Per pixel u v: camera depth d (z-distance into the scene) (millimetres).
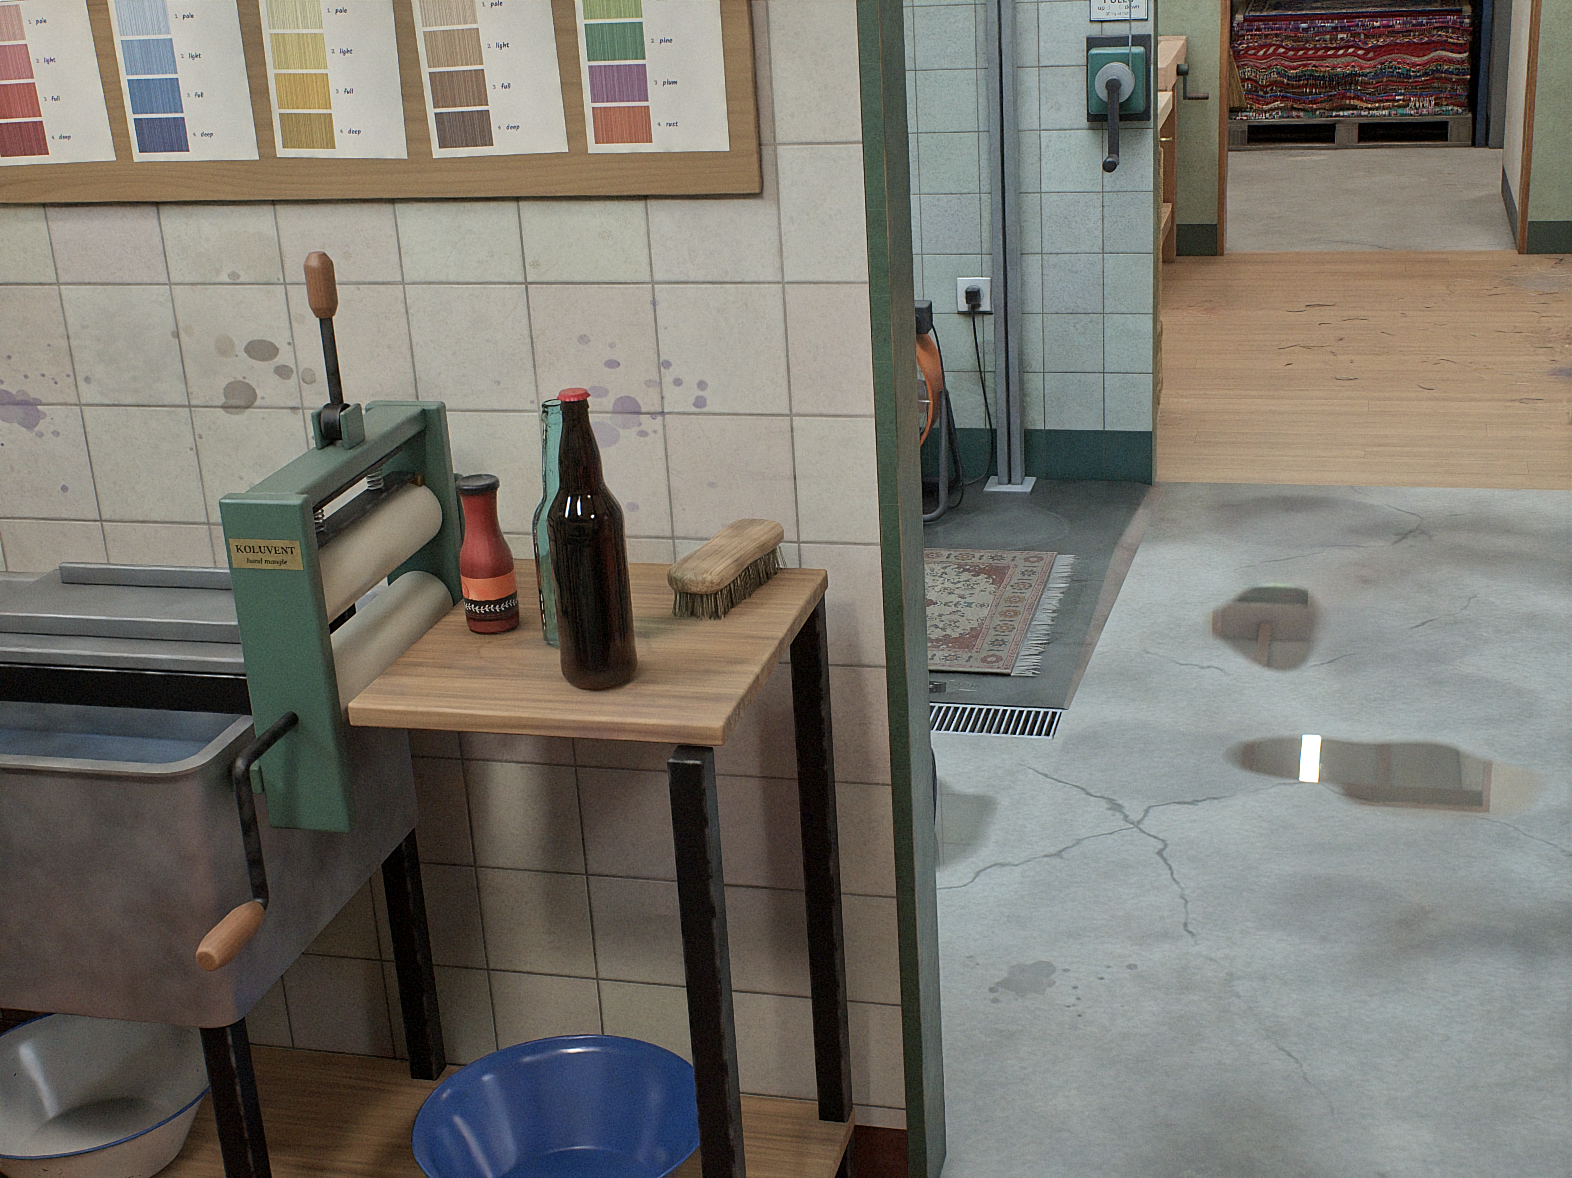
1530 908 3338
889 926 2585
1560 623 4409
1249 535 5022
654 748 2580
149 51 2404
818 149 2265
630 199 2339
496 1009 2781
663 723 1984
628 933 2686
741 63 2237
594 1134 2571
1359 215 8429
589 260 2376
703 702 2018
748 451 2410
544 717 2015
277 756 2150
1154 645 4428
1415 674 4209
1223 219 7836
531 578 2371
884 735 2494
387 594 2339
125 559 2678
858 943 2605
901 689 2467
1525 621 4430
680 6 2232
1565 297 6989
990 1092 2958
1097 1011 3135
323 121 2380
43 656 2250
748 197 2304
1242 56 9859
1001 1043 3071
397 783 2561
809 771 2434
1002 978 3237
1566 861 3471
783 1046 2687
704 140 2276
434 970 2784
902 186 2336
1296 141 10143
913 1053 2641
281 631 2095
